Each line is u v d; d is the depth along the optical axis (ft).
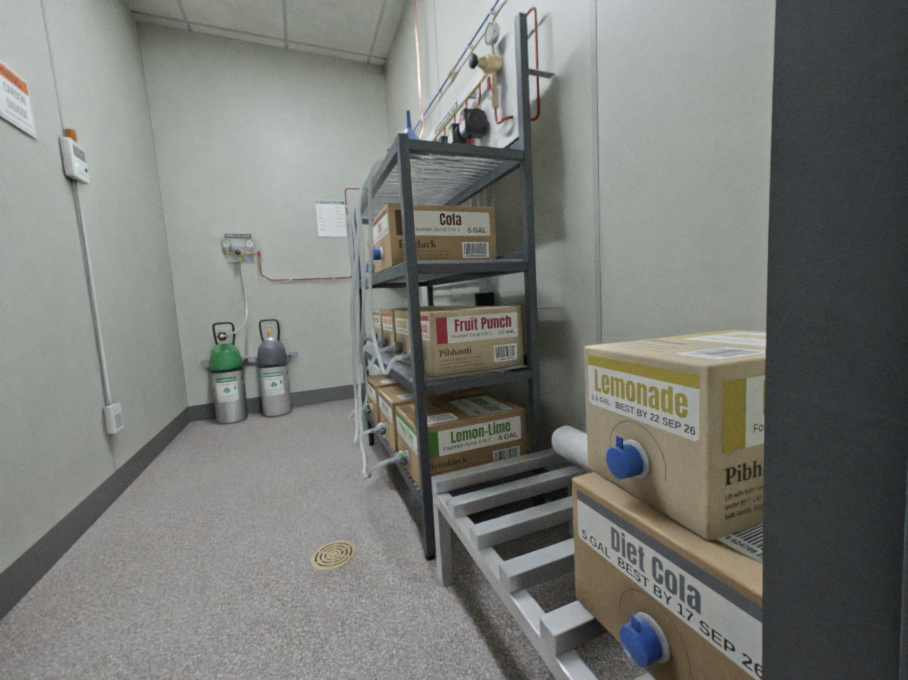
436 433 4.042
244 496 5.536
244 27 8.927
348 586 3.659
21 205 4.293
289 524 4.755
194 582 3.847
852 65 0.511
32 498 4.033
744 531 1.514
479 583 3.599
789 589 0.633
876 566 0.533
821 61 0.539
